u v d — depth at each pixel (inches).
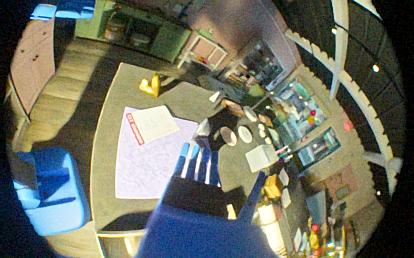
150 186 9.13
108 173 7.48
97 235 3.25
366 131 49.93
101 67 49.80
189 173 6.88
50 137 18.05
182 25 70.41
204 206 4.16
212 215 3.81
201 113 20.58
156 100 16.05
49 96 21.40
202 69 134.88
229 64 137.96
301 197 26.36
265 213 8.74
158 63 87.59
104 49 57.88
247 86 173.22
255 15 89.36
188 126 16.65
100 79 46.10
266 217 8.49
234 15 88.24
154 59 87.74
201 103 22.44
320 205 60.71
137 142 10.85
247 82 159.40
